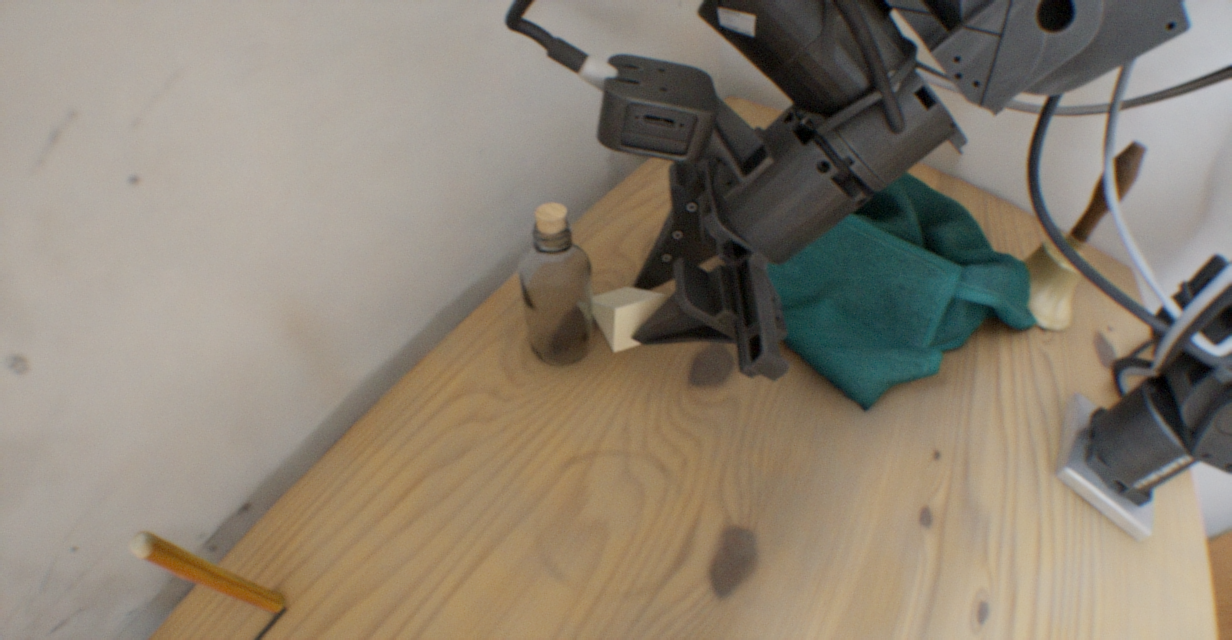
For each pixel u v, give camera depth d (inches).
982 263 9.89
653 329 10.56
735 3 5.92
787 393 10.91
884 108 5.75
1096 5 3.32
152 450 7.06
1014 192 16.91
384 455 10.07
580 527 9.04
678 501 9.33
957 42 4.58
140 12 4.28
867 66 5.20
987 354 11.44
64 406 5.36
